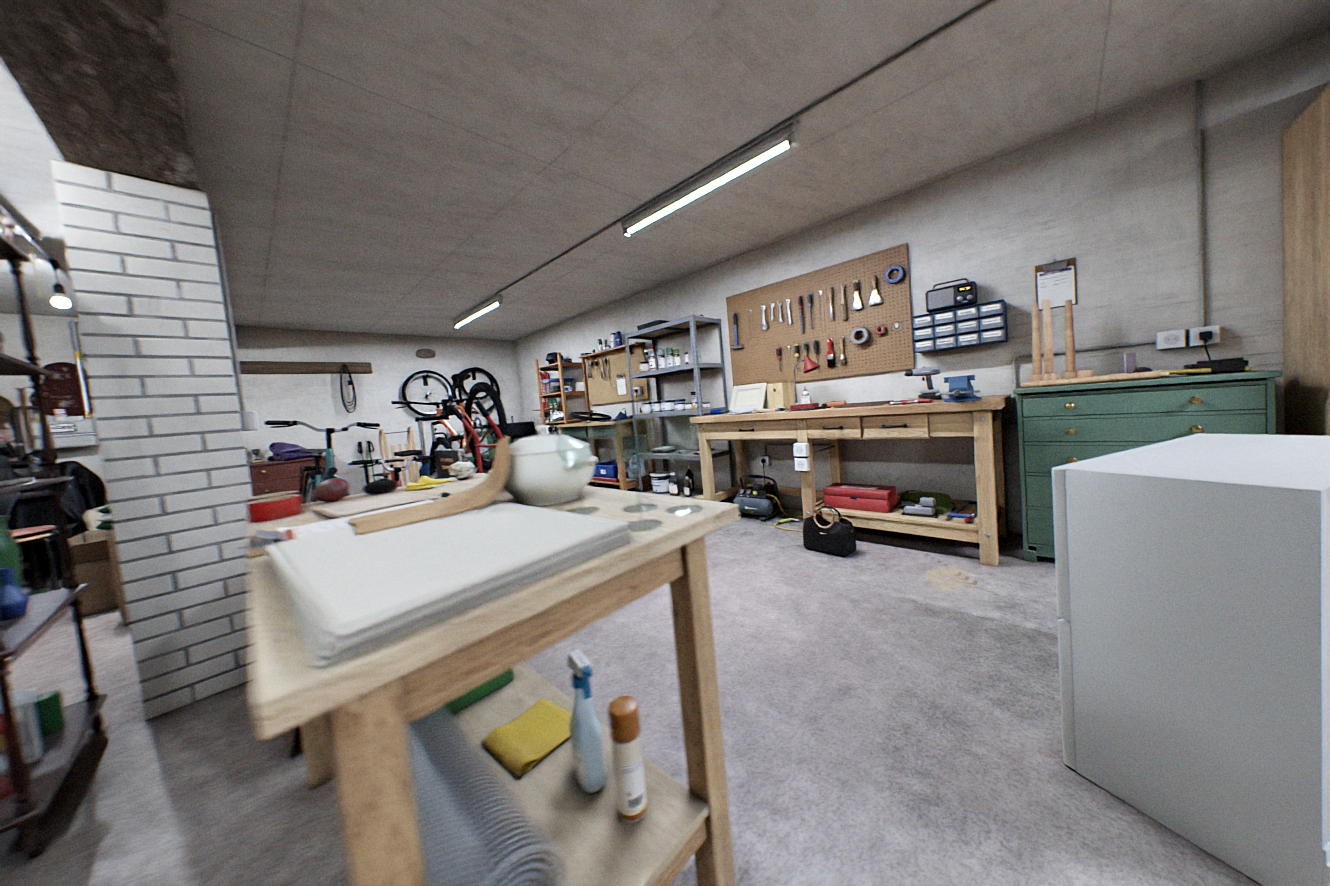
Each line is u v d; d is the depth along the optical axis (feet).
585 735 2.652
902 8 4.630
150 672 4.995
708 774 2.503
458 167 6.769
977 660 4.716
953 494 9.036
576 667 2.661
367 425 9.674
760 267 11.676
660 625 6.085
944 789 3.262
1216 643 2.561
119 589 7.726
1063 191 7.402
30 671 6.406
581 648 5.675
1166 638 2.759
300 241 8.817
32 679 6.164
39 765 3.872
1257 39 5.563
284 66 4.656
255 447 14.925
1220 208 6.273
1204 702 2.632
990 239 8.164
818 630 5.593
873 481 10.163
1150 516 2.768
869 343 9.828
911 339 9.216
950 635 5.222
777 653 5.175
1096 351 7.324
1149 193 6.730
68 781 4.147
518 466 2.895
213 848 3.320
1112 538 2.955
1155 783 2.883
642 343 15.129
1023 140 7.469
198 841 3.390
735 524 10.675
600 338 17.006
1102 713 3.111
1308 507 2.216
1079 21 5.017
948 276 8.695
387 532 2.264
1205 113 6.278
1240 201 6.146
